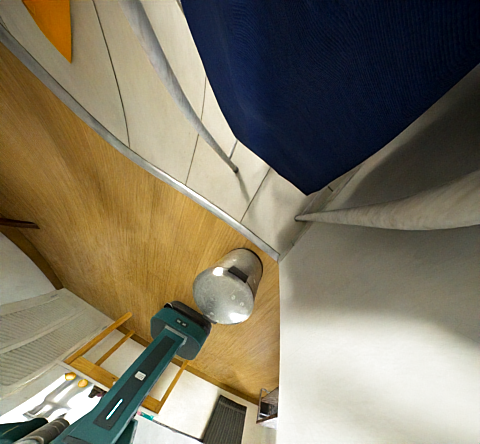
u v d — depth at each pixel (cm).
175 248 75.3
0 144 60.9
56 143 53.1
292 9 6.9
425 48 5.6
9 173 68.9
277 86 9.5
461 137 12.0
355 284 14.0
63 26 36.4
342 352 11.3
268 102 10.7
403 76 6.1
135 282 103.9
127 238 78.1
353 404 8.2
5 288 110.6
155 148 45.5
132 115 41.3
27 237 103.1
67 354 117.7
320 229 34.1
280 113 11.3
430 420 5.1
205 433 147.0
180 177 51.1
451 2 5.2
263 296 81.6
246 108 12.8
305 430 10.0
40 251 112.2
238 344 121.3
